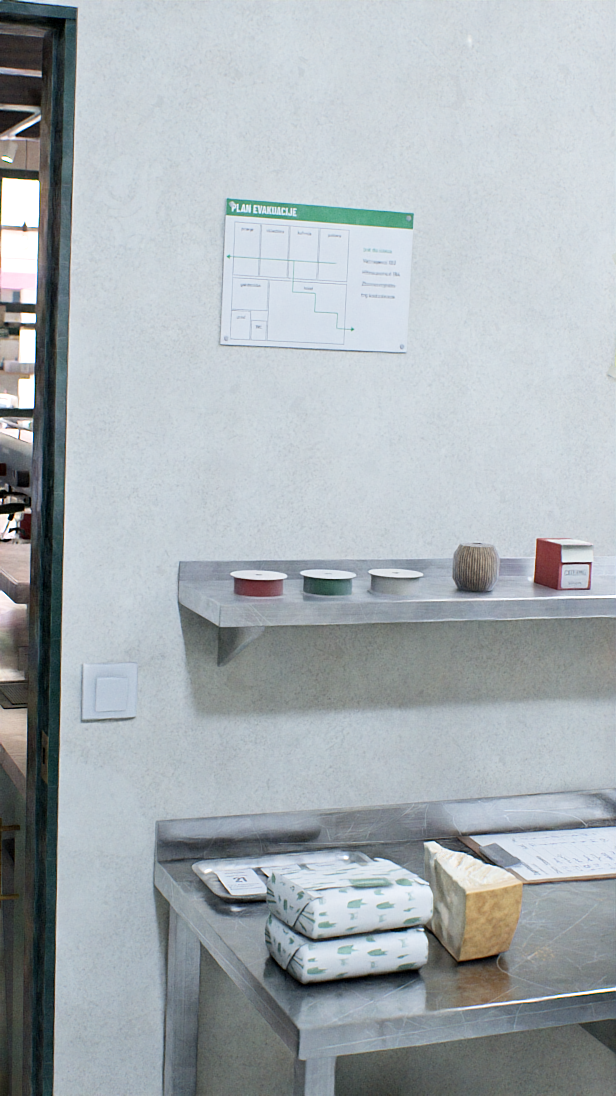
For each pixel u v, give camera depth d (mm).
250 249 2312
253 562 2376
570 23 2449
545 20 2433
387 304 2400
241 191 2299
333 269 2362
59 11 2167
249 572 2269
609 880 2374
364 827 2490
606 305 2539
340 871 2021
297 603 2198
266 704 2422
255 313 2328
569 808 2621
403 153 2380
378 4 2334
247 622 2175
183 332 2296
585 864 2431
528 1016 1926
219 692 2392
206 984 2451
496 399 2491
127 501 2301
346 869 2030
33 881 2382
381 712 2494
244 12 2264
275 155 2309
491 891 1999
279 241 2326
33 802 2374
